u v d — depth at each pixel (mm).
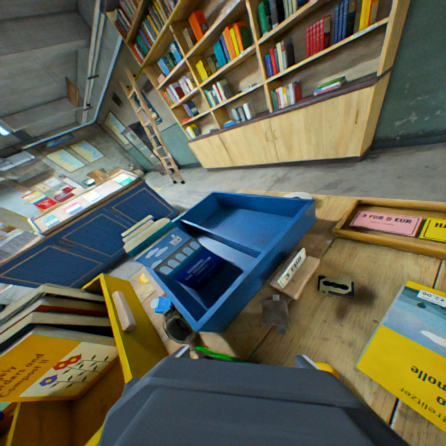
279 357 259
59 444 261
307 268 323
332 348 244
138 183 1775
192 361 87
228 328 322
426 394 173
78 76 3748
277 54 1374
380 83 1204
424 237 301
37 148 4940
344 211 436
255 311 327
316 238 404
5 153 5955
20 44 2122
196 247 383
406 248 298
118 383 313
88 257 1731
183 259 370
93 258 1766
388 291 271
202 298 387
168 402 60
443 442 162
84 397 317
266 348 274
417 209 351
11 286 2752
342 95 1284
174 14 1449
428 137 1451
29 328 274
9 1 1840
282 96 1615
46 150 5073
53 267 1570
